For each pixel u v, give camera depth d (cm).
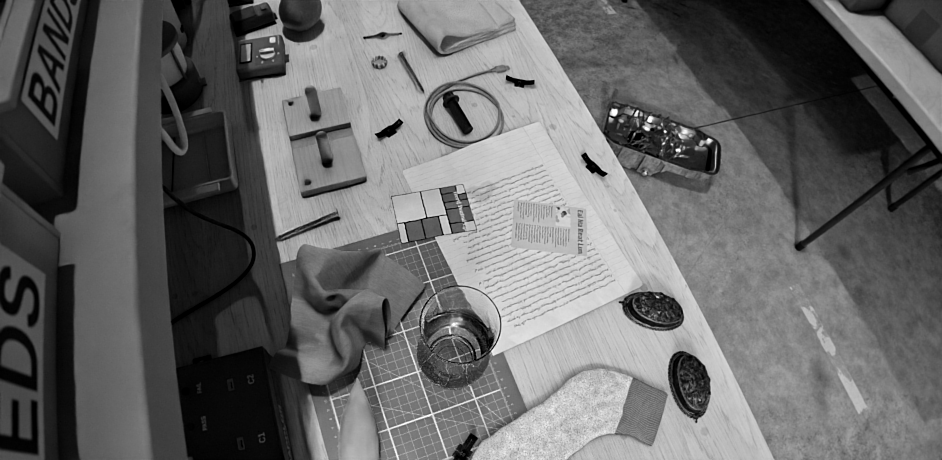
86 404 11.6
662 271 64.0
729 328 154.2
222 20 83.7
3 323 10.3
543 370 57.1
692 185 181.2
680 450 53.0
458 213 66.5
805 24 238.3
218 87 75.9
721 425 54.4
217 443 47.1
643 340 59.3
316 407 53.6
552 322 59.9
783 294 160.9
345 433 48.8
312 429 52.7
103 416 11.5
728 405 55.6
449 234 64.8
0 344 10.0
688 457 52.6
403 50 81.3
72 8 17.4
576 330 59.7
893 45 119.2
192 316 58.0
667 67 211.8
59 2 16.4
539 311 60.5
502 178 69.5
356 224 65.2
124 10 19.0
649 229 67.0
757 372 147.2
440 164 70.3
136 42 18.1
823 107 207.7
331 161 68.1
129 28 18.5
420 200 67.3
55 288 13.0
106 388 11.9
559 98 77.7
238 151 70.0
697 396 53.8
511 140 72.1
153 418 12.0
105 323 12.7
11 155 12.4
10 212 11.6
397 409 54.0
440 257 63.2
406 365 56.5
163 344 14.1
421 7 81.1
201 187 63.4
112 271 13.5
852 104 210.6
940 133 104.7
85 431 11.3
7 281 10.8
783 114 203.1
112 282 13.3
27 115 13.3
